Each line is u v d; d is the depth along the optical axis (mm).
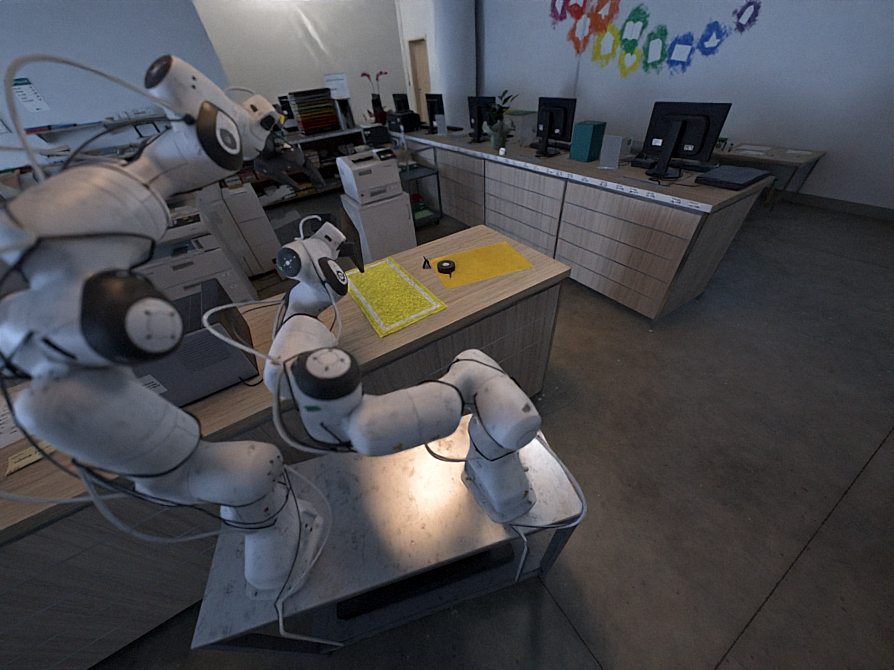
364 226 2872
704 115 1850
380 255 3117
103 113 5617
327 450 554
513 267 1396
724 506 1472
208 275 2539
